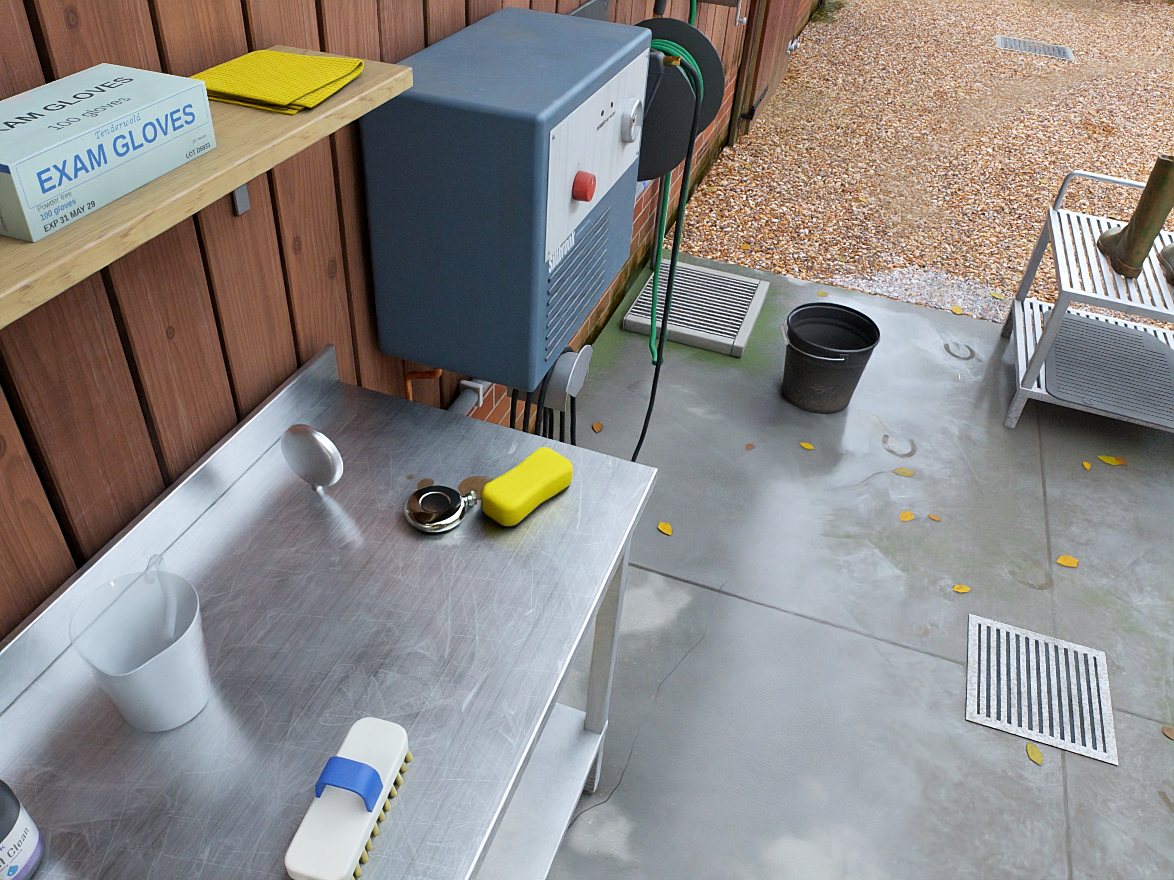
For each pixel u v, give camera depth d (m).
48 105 0.758
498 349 1.502
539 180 1.301
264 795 0.903
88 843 0.850
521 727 0.987
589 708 1.668
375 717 0.984
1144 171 5.005
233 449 1.238
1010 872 1.768
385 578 1.142
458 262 1.427
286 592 1.113
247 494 1.245
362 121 1.336
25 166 0.673
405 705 0.998
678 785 1.877
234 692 0.995
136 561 1.103
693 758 1.929
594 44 1.541
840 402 2.932
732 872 1.737
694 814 1.828
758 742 1.970
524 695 1.020
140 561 1.110
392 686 1.017
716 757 1.935
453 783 0.929
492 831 0.897
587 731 1.710
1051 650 2.221
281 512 1.222
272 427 1.317
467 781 0.932
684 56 2.236
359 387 1.457
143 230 0.754
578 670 2.090
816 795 1.878
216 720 0.966
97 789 0.894
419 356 1.570
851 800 1.874
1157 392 2.886
